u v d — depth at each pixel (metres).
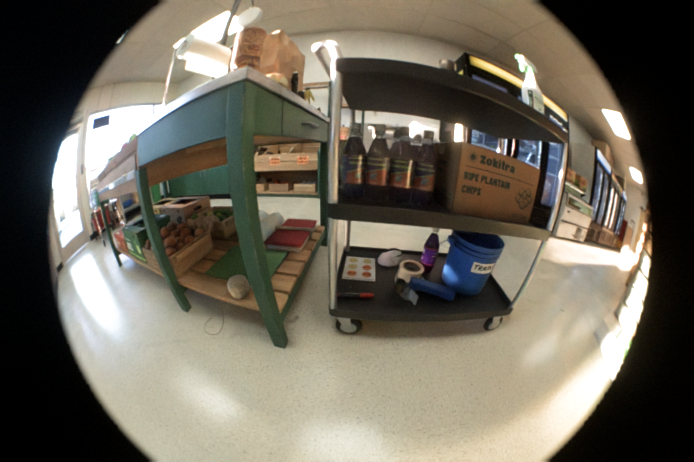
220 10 0.584
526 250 1.345
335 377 0.507
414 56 1.860
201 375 0.395
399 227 1.690
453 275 0.685
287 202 2.284
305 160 2.262
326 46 0.282
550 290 0.786
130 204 1.654
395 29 1.585
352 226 1.661
